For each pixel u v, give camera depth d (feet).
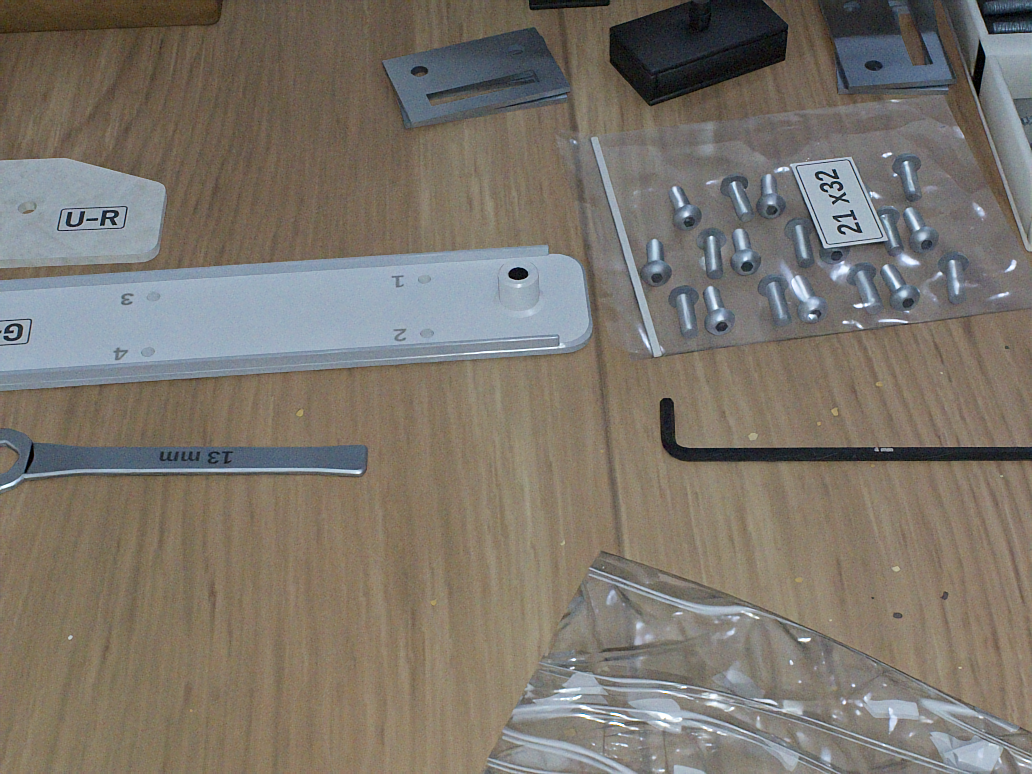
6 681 1.763
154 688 1.753
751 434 1.957
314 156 2.297
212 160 2.297
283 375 2.035
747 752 1.687
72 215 2.210
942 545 1.847
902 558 1.837
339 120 2.345
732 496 1.898
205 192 2.255
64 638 1.796
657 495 1.902
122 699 1.746
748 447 1.944
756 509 1.885
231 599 1.824
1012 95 2.309
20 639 1.797
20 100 2.392
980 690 1.727
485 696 1.737
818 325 2.067
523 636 1.784
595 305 2.099
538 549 1.857
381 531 1.879
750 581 1.822
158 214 2.209
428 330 2.059
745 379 2.013
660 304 2.097
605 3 2.497
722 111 2.337
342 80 2.403
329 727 1.718
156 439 1.975
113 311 2.090
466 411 1.991
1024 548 1.841
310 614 1.809
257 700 1.741
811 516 1.877
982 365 2.018
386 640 1.785
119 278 2.115
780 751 1.683
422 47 2.448
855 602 1.801
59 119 2.362
